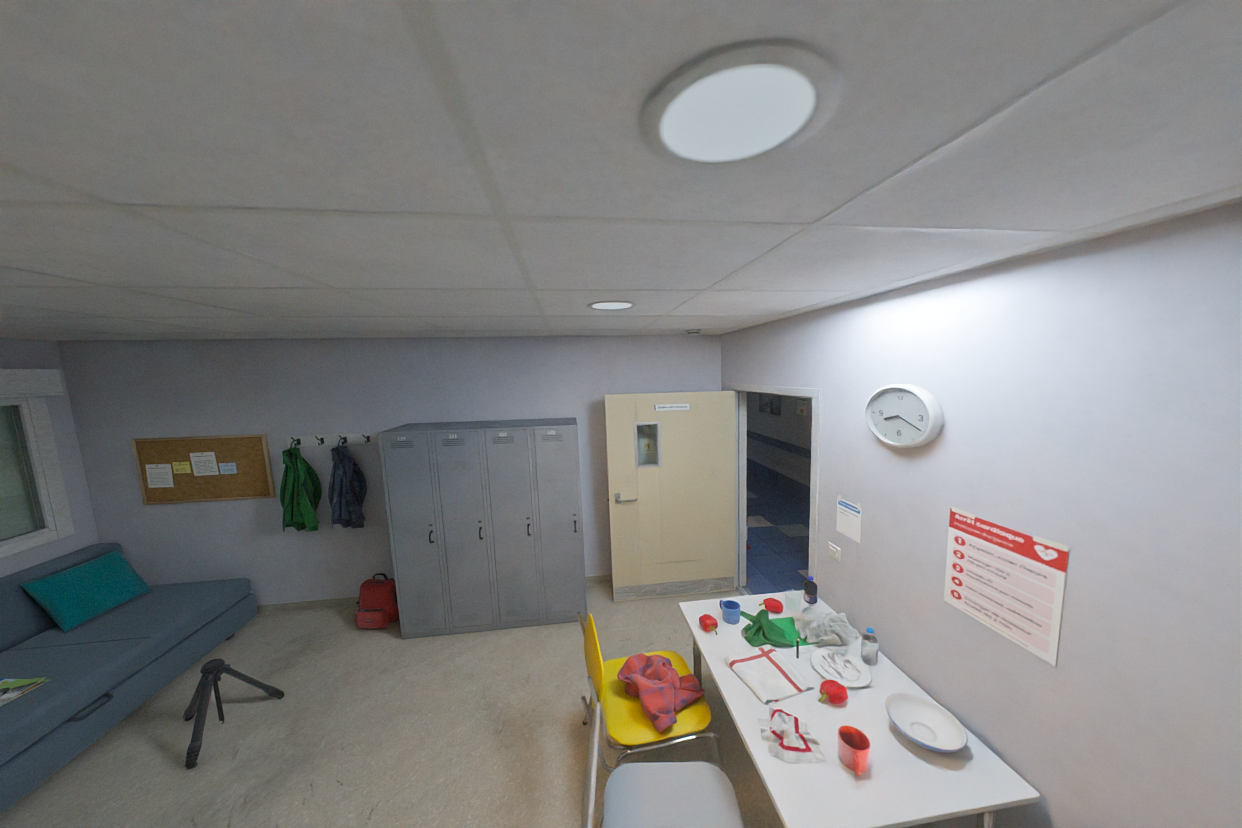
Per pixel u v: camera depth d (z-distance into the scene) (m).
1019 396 1.048
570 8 0.301
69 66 0.345
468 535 2.493
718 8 0.304
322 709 2.007
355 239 0.790
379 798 1.576
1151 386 0.810
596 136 0.464
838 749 1.140
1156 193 0.656
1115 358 0.861
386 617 2.619
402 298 1.389
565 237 0.805
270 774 1.681
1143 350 0.818
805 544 3.769
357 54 0.339
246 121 0.423
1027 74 0.380
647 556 2.878
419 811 1.525
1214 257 0.723
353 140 0.461
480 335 2.723
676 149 0.490
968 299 1.166
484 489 2.473
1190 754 0.784
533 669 2.247
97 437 2.568
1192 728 0.780
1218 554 0.737
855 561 1.699
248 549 2.769
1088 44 0.346
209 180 0.546
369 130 0.443
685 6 0.301
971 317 1.160
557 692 2.081
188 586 2.605
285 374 2.670
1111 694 0.897
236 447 2.669
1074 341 0.928
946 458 1.261
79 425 2.547
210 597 2.466
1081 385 0.920
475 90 0.385
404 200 0.620
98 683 1.836
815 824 0.978
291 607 2.851
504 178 0.558
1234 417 0.711
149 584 2.712
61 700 1.708
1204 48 0.353
